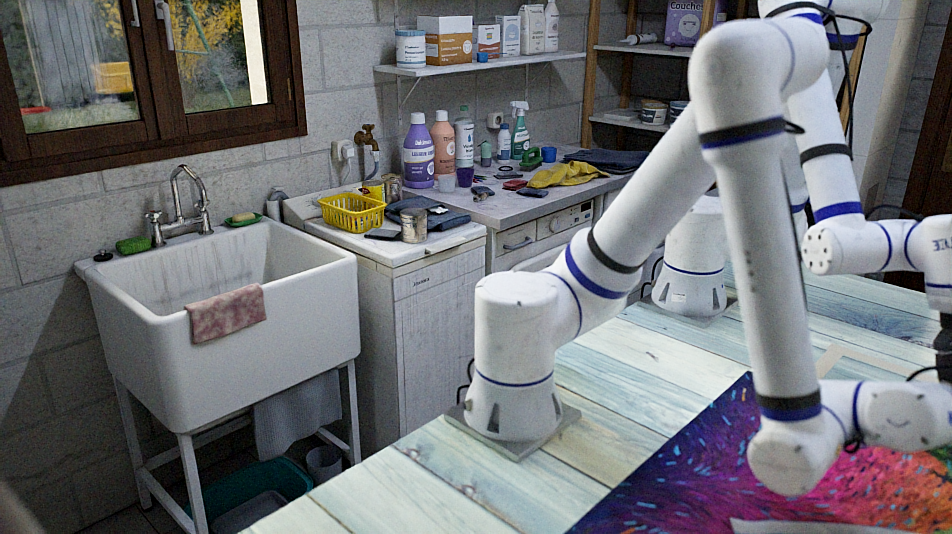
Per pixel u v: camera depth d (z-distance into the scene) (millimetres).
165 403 1693
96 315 1912
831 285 2048
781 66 936
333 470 2219
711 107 934
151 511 2248
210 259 2140
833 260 1294
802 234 1802
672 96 3567
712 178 1153
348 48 2412
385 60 2541
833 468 1275
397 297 2030
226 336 1730
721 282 1838
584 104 3493
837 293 1996
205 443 2338
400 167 2734
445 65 2514
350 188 2481
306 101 2345
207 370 1718
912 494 1212
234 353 1761
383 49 2521
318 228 2210
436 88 2760
